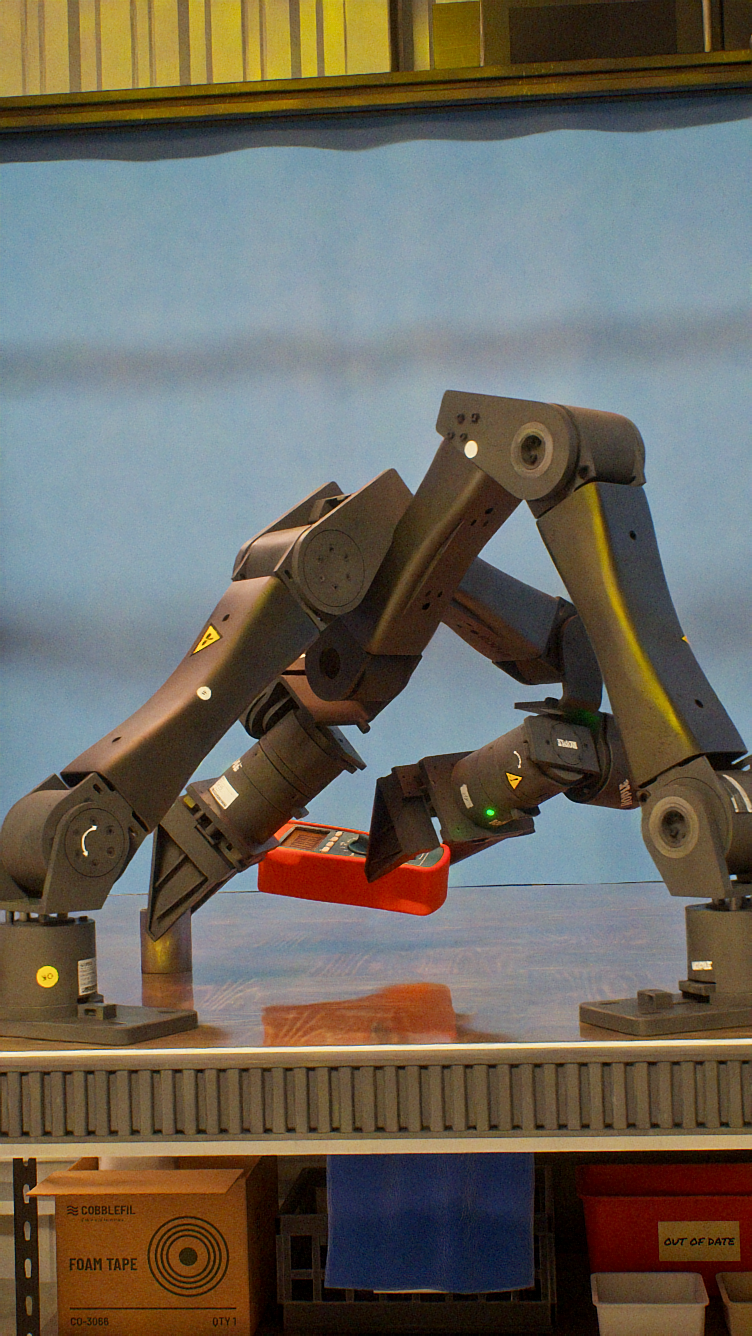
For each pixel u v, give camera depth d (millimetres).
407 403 2197
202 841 1363
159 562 2225
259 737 1422
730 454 2161
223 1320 2571
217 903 2028
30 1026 1089
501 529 2190
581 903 1885
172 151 2242
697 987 1074
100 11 3390
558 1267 2884
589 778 1423
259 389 2208
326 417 2209
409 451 2194
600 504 1151
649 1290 2629
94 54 3415
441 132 2209
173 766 1164
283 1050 1032
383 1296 2583
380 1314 2580
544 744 1383
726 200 2174
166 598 2222
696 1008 1057
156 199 2243
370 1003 1193
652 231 2187
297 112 2171
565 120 2191
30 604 2225
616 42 2618
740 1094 979
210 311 2229
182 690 1194
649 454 2177
